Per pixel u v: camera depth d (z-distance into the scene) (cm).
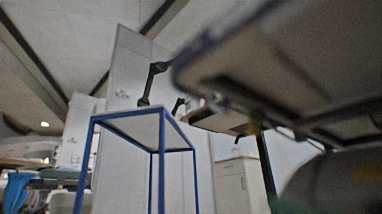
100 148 213.0
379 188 33.5
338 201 36.3
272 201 26.5
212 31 36.3
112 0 327.9
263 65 49.4
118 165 219.4
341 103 70.9
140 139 164.2
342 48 31.2
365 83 41.1
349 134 106.4
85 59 458.1
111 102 241.3
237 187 216.9
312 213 23.4
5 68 392.4
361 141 111.3
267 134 256.9
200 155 307.8
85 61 464.0
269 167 144.6
